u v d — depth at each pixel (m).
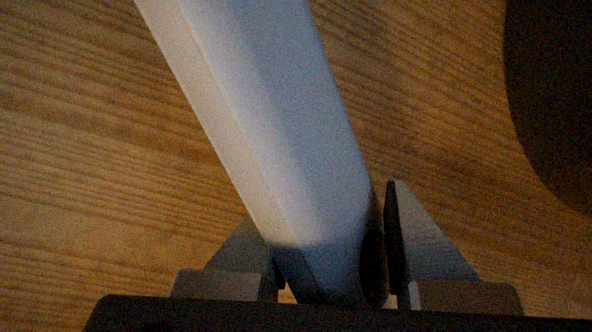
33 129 0.147
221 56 0.072
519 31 0.195
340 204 0.101
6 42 0.140
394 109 0.194
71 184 0.154
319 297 0.097
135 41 0.153
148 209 0.164
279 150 0.082
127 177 0.160
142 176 0.162
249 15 0.077
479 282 0.081
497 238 0.229
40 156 0.149
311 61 0.095
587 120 0.173
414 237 0.095
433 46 0.195
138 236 0.165
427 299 0.078
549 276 0.248
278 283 0.103
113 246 0.162
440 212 0.213
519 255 0.237
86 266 0.160
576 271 0.256
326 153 0.097
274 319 0.059
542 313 0.252
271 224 0.089
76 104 0.150
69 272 0.159
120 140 0.157
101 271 0.163
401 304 0.097
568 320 0.057
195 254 0.174
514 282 0.239
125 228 0.163
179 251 0.171
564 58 0.173
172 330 0.059
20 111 0.144
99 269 0.162
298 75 0.090
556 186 0.221
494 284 0.080
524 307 0.246
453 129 0.207
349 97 0.185
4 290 0.152
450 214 0.215
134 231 0.164
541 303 0.250
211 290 0.083
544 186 0.234
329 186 0.097
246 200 0.088
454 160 0.210
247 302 0.062
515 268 0.238
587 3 0.160
